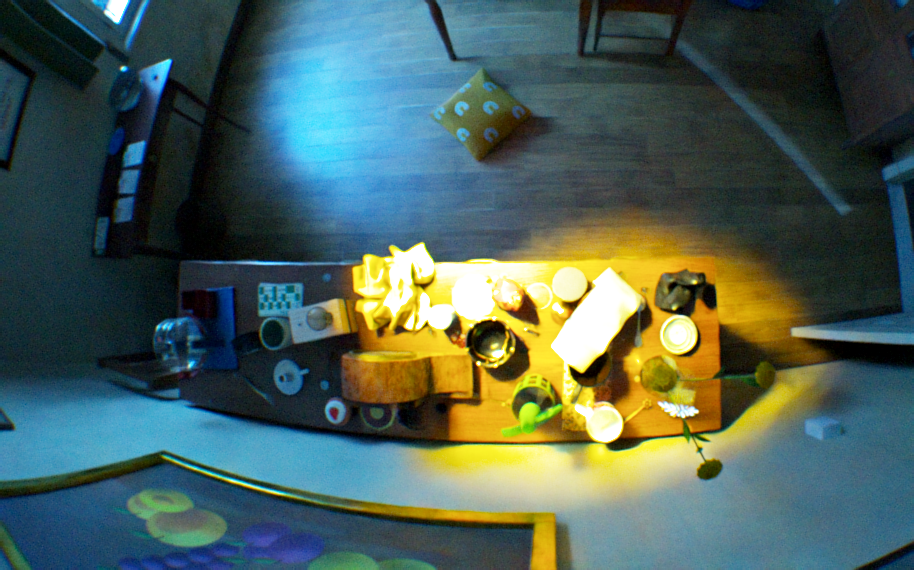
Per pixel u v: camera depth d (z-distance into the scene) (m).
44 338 0.864
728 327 1.933
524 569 0.447
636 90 2.179
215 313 1.024
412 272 1.023
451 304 1.055
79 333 1.100
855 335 1.409
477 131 1.999
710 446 0.911
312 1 2.333
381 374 0.812
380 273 1.022
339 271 1.070
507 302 0.972
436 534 0.530
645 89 2.181
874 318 1.858
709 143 2.121
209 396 0.988
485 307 1.054
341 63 2.226
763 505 0.573
